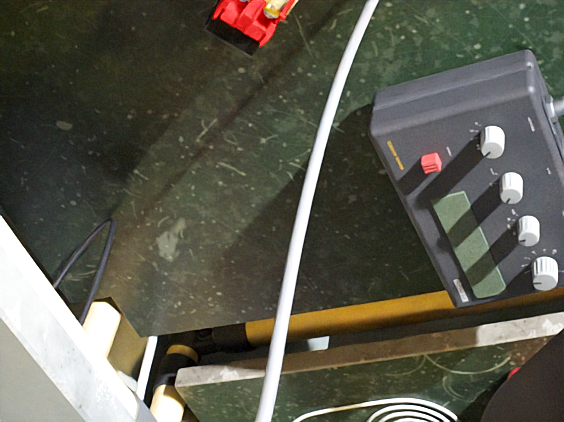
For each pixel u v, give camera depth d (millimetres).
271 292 724
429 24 554
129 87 619
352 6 555
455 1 541
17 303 268
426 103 549
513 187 546
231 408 829
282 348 354
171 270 726
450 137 547
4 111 649
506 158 550
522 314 809
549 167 549
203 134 635
